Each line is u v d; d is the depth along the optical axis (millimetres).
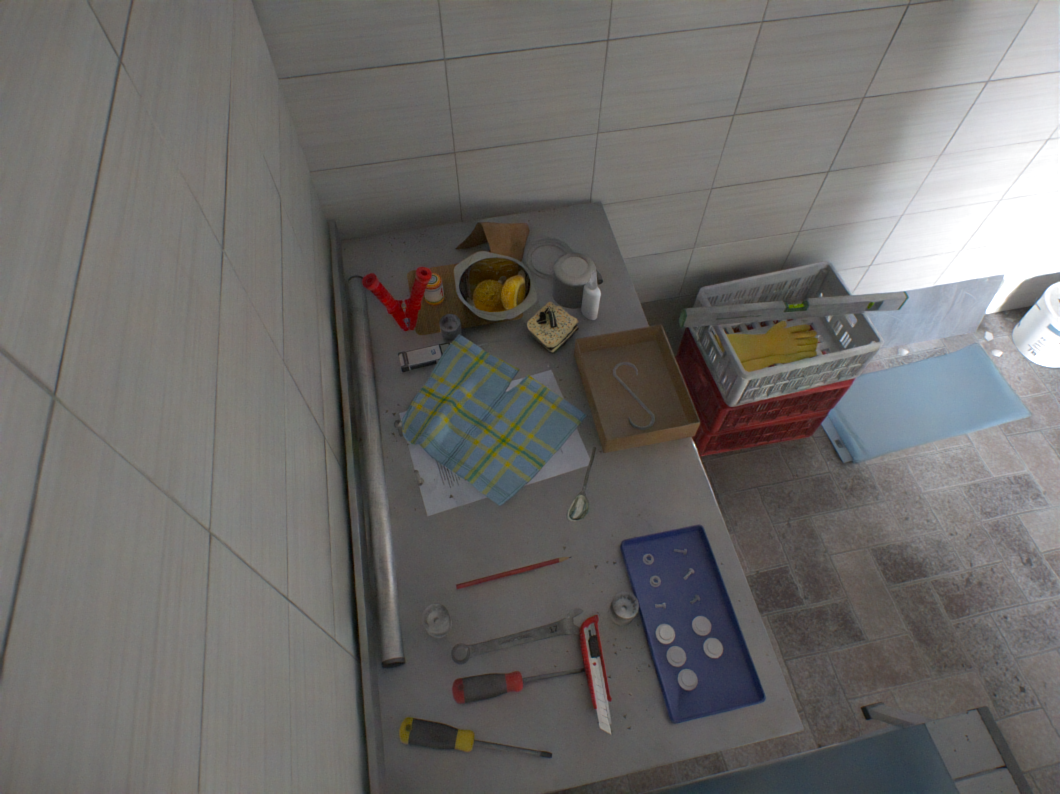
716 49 1292
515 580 1060
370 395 1206
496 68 1231
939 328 2334
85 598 341
